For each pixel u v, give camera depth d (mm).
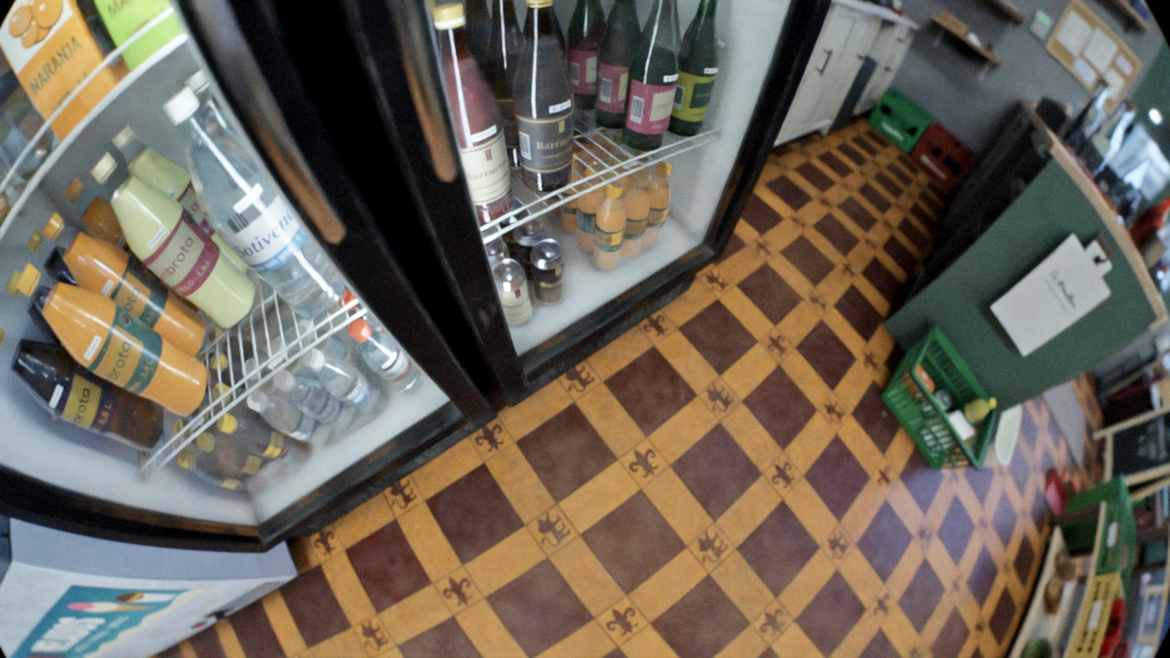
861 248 1353
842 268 1287
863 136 1900
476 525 854
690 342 1111
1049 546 625
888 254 1352
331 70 535
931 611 661
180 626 431
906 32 1316
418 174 262
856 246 1355
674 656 700
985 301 733
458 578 787
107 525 189
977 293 752
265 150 164
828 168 1629
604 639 726
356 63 203
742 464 938
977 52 1085
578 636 730
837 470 919
